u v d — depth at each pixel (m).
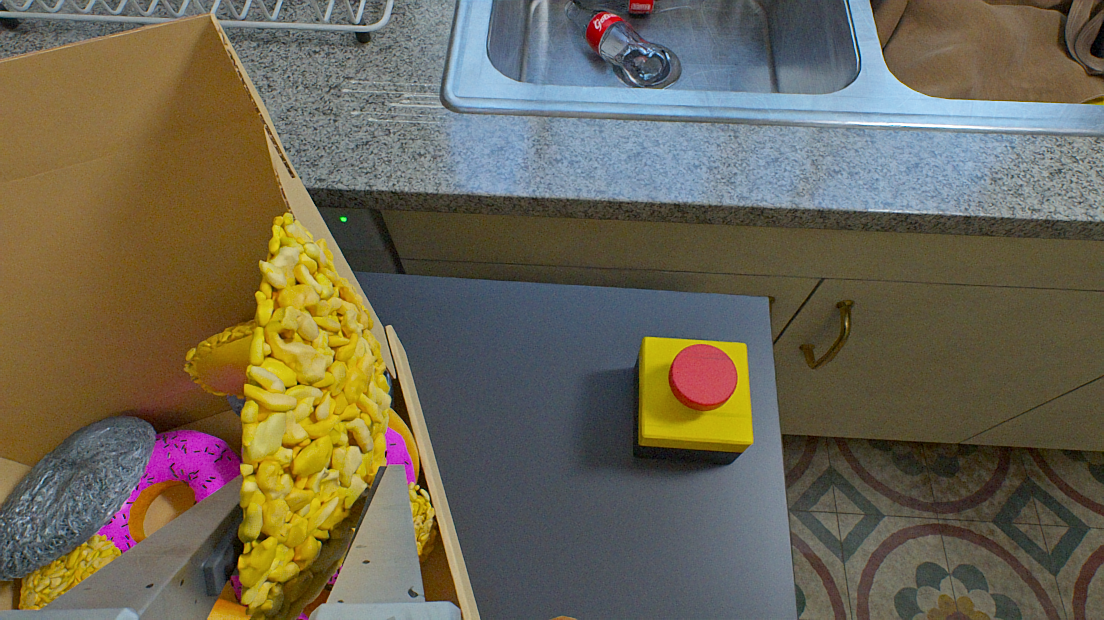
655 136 0.568
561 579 0.404
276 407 0.107
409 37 0.626
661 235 0.651
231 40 0.624
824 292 0.737
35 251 0.275
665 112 0.576
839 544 1.262
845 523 1.280
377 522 0.115
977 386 0.965
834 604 1.214
